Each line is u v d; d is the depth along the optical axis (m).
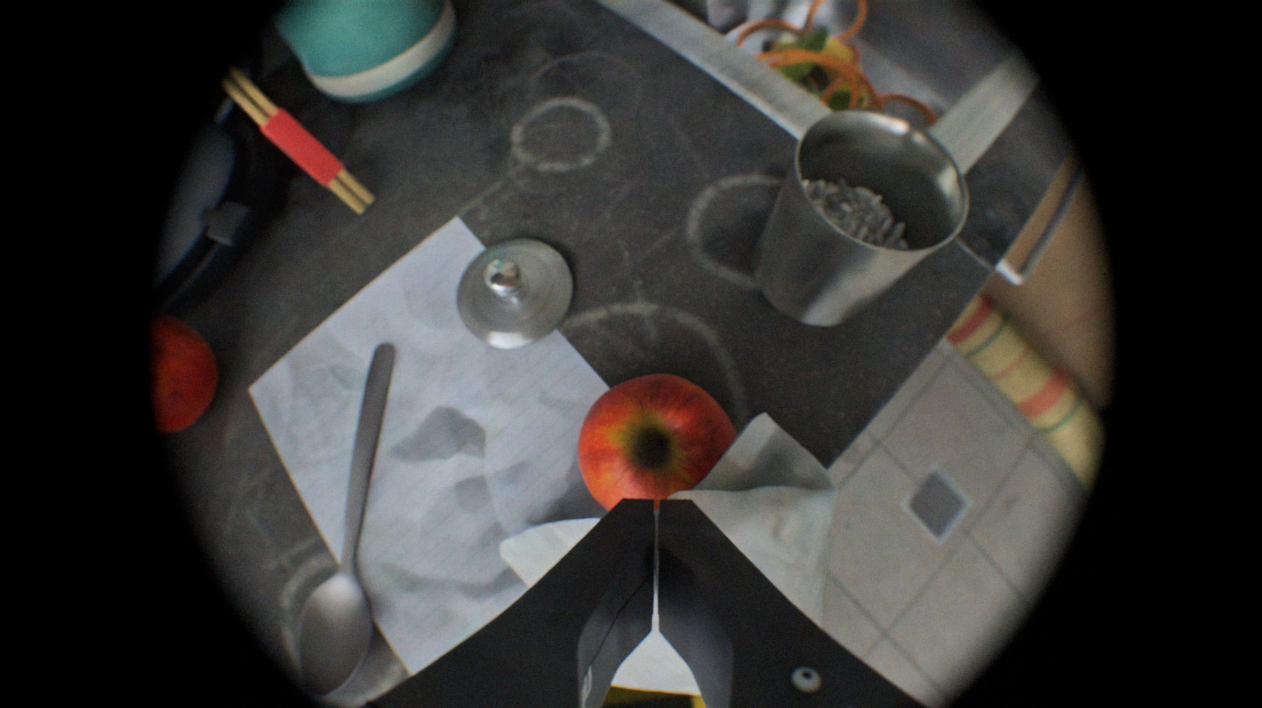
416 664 0.183
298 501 0.210
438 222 0.261
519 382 0.226
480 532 0.203
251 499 0.211
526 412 0.221
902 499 0.924
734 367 0.224
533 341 0.229
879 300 0.233
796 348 0.226
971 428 0.965
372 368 0.230
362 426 0.220
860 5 0.479
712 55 0.292
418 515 0.206
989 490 0.916
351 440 0.219
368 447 0.217
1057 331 0.890
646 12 0.312
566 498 0.207
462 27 0.323
